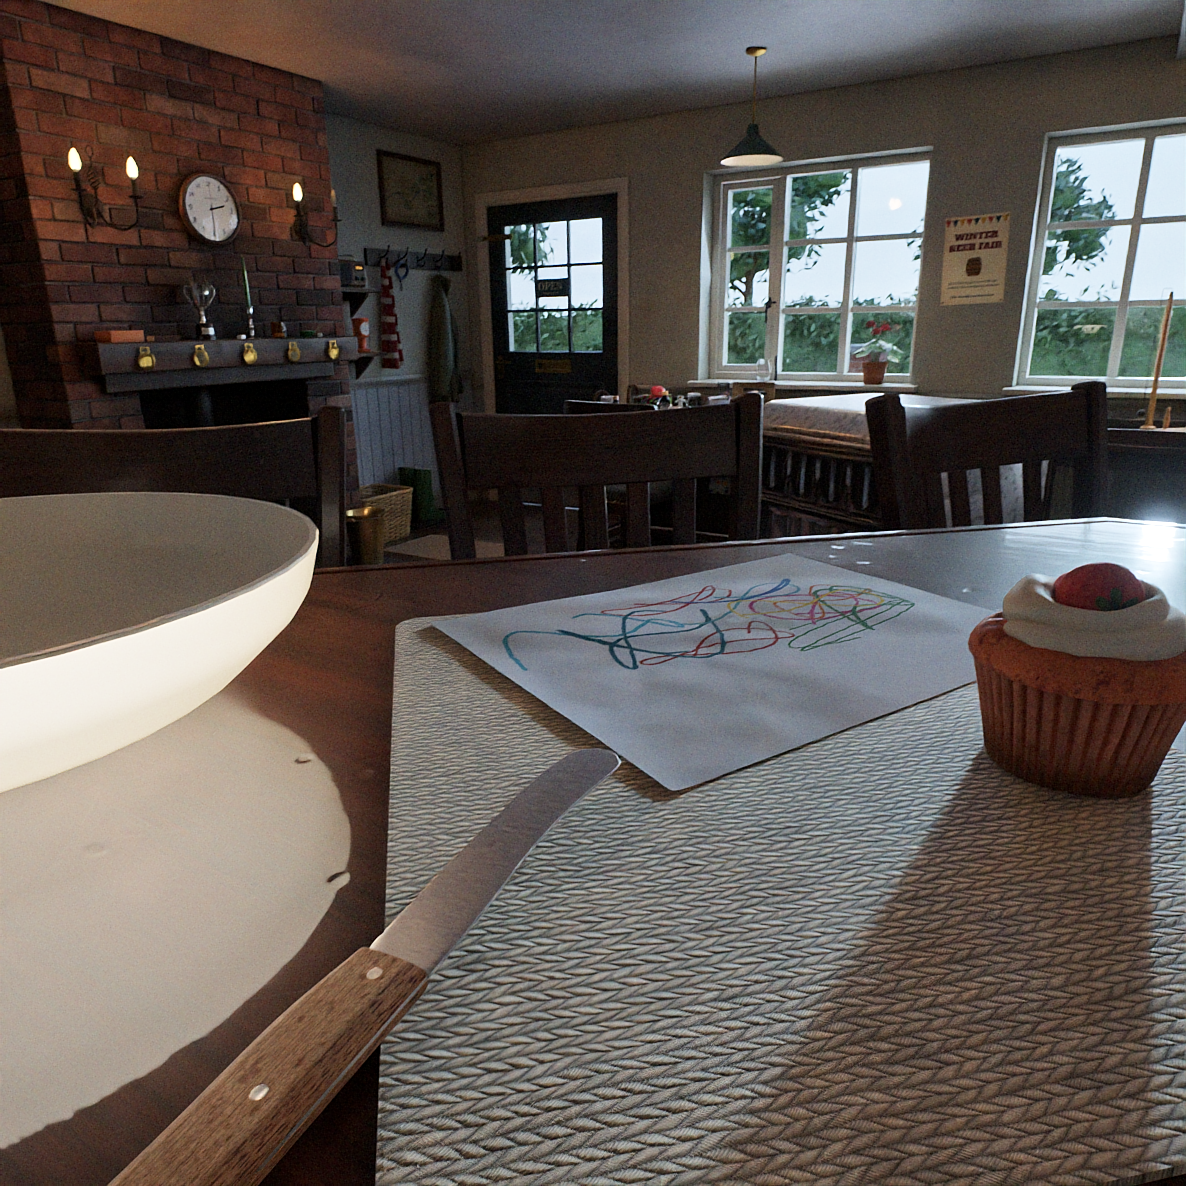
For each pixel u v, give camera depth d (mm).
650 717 357
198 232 3717
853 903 242
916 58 3978
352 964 205
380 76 4126
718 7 3293
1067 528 679
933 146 4281
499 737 343
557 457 1175
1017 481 2661
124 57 3395
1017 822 280
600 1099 182
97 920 245
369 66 3966
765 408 3002
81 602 450
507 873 244
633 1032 200
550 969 219
